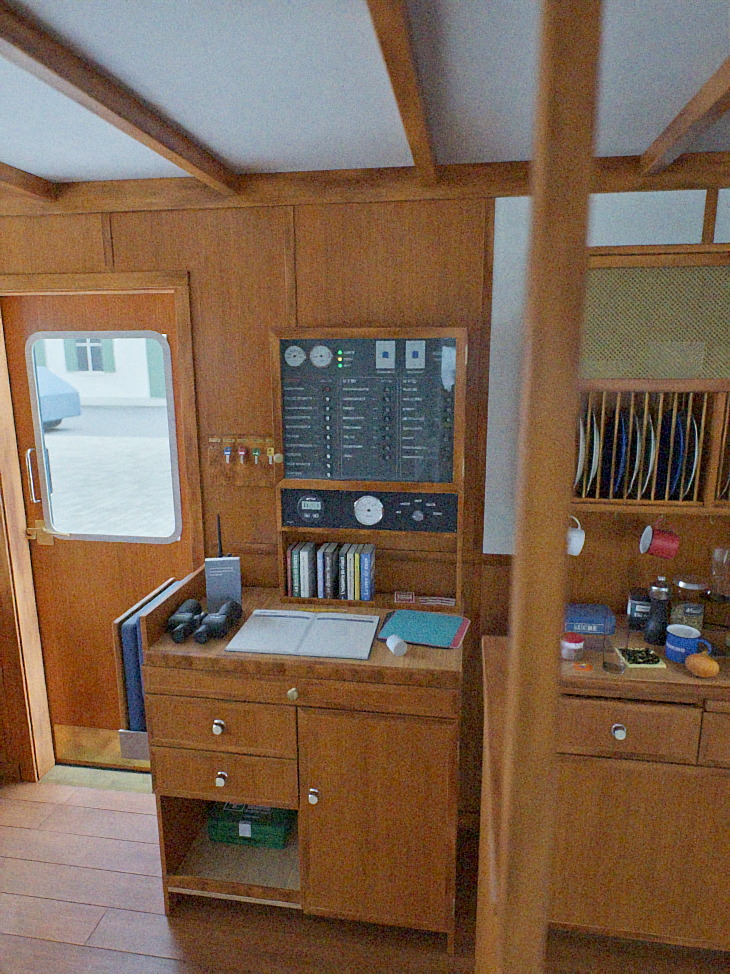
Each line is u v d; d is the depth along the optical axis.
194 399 2.162
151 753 1.851
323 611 2.056
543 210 0.574
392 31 0.973
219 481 2.192
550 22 0.543
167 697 1.803
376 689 1.697
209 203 2.012
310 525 2.058
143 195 2.039
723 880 1.730
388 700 1.699
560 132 0.559
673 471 1.808
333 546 2.146
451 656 1.752
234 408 2.159
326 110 1.458
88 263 2.134
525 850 0.711
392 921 1.842
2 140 1.657
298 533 2.212
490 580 2.145
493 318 1.971
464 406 1.877
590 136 0.556
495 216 1.910
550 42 0.546
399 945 1.888
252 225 2.025
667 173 1.799
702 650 1.806
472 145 1.712
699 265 1.599
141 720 1.897
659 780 1.699
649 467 1.786
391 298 2.005
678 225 1.839
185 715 1.808
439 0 0.999
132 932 1.934
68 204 2.082
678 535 1.995
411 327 1.873
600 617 1.919
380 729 1.721
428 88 1.337
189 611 1.933
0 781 2.614
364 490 1.978
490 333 1.977
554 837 1.782
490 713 1.200
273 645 1.796
